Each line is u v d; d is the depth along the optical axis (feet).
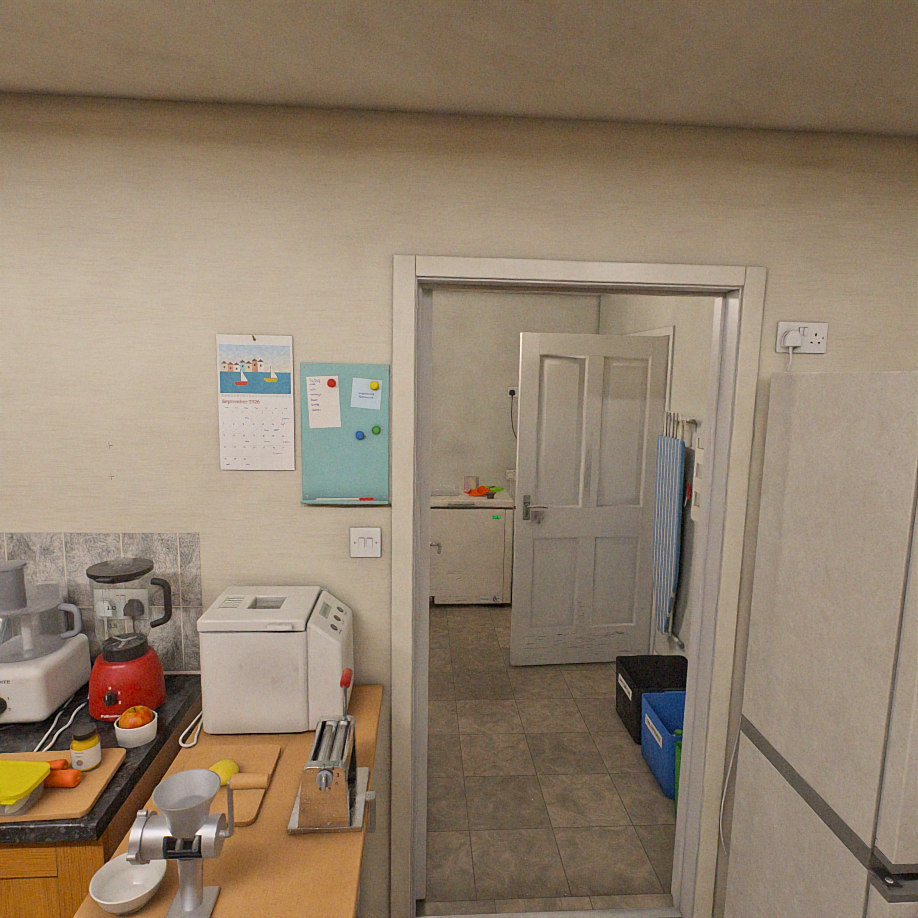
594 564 12.522
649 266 5.569
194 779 3.451
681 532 11.438
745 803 6.020
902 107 5.018
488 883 7.188
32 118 5.119
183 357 5.460
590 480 12.225
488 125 5.358
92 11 3.895
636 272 5.569
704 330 10.592
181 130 5.205
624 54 4.284
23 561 5.022
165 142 5.209
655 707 9.684
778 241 5.659
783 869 5.385
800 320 5.774
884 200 5.670
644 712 9.496
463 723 10.488
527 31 4.023
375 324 5.528
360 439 5.628
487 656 13.015
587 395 11.976
